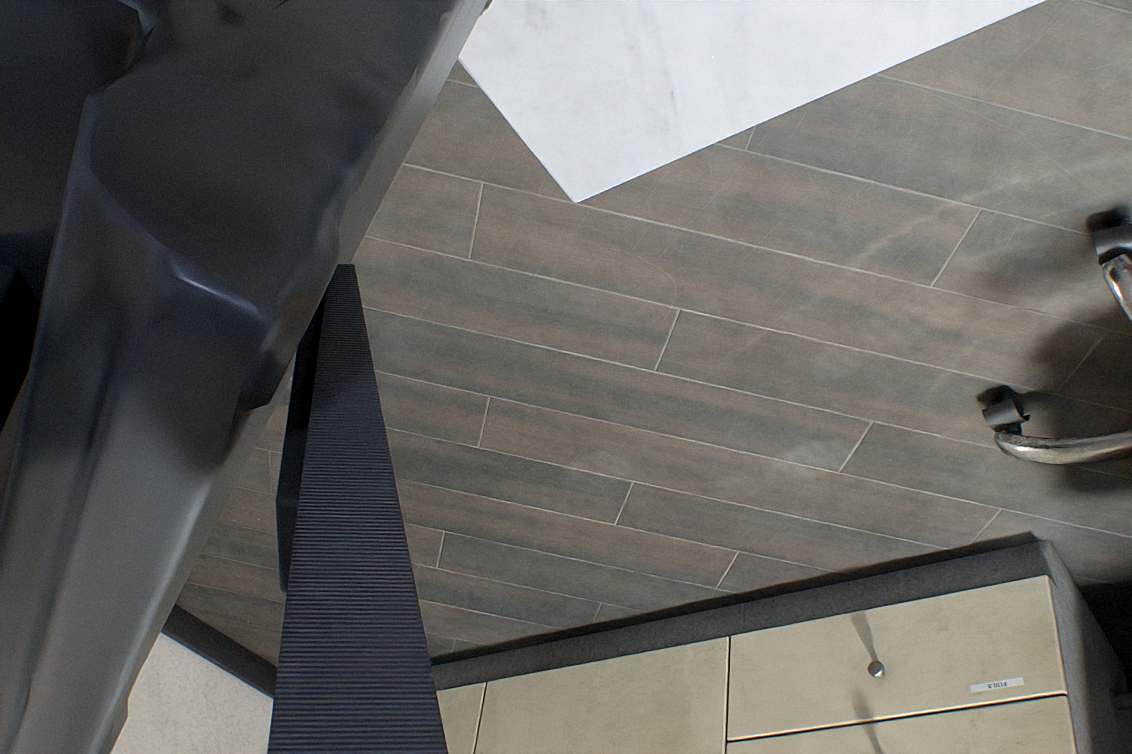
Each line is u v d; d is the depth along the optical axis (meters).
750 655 2.128
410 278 1.675
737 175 1.453
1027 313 1.576
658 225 1.536
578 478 2.019
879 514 1.992
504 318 1.718
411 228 1.596
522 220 1.559
